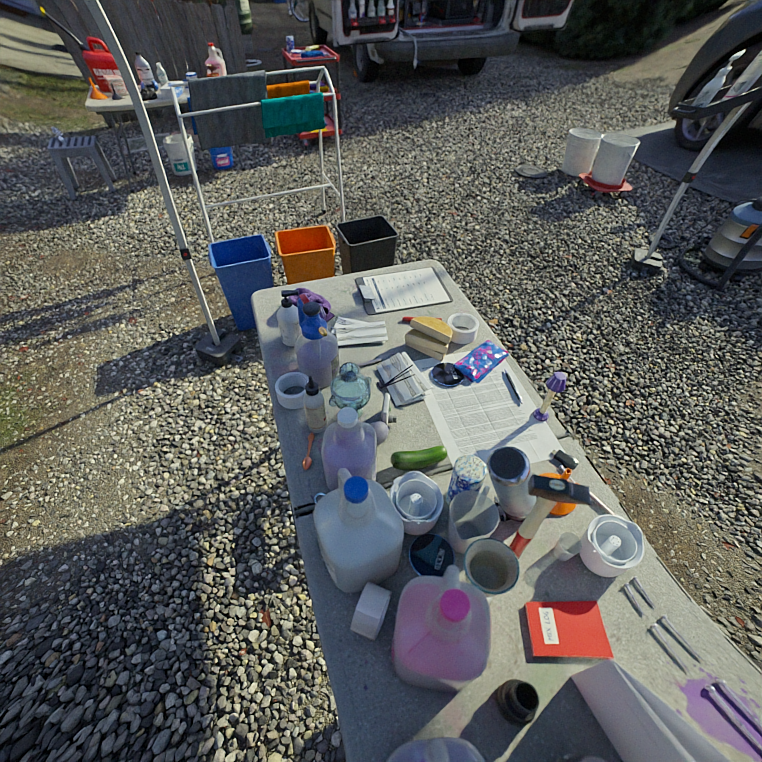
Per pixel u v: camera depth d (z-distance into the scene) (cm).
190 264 202.8
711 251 291.5
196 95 243.8
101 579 161.4
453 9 563.4
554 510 100.3
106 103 340.6
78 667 143.1
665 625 84.3
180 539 173.1
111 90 353.8
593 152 390.6
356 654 81.7
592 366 237.8
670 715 64.0
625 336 253.6
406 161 431.7
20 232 347.2
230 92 250.1
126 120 525.4
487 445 113.9
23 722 137.6
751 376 231.5
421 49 544.2
